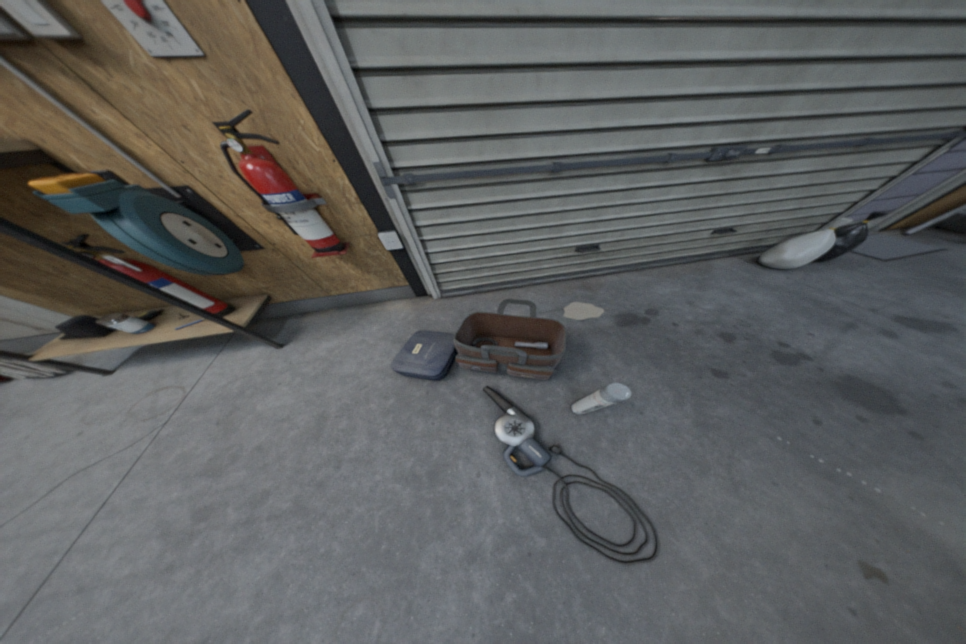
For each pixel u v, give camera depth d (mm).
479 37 533
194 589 528
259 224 820
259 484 678
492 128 690
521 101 644
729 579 509
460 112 643
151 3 430
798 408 786
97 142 572
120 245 790
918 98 876
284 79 544
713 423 759
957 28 704
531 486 649
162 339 888
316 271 1051
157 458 743
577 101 679
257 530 601
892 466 652
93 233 742
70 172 607
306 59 524
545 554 548
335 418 821
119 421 844
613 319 1155
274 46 500
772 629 458
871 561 520
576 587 508
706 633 458
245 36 483
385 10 474
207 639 475
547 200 943
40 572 558
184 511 637
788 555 532
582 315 1184
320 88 567
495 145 731
